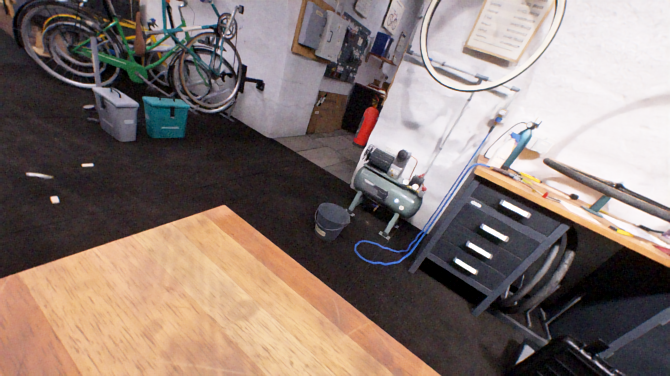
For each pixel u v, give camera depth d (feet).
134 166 5.709
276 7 7.978
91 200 4.493
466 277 5.227
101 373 0.581
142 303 0.737
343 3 9.496
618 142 5.028
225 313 0.795
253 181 6.916
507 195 4.464
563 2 3.992
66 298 0.682
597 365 3.182
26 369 0.546
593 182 3.864
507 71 5.500
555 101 5.283
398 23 15.321
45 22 8.980
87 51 7.557
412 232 7.558
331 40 9.395
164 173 5.868
